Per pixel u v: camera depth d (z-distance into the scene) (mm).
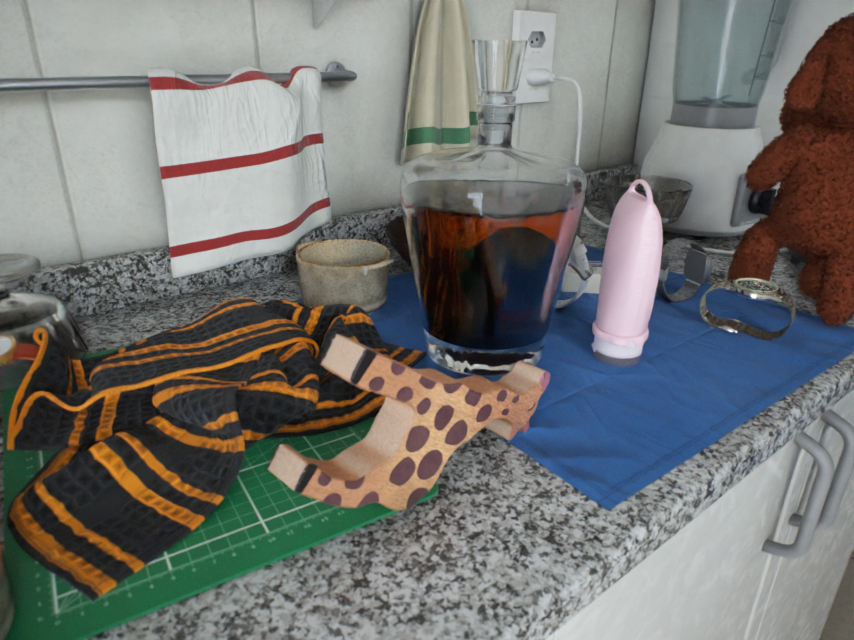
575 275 664
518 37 849
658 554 440
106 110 577
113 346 545
